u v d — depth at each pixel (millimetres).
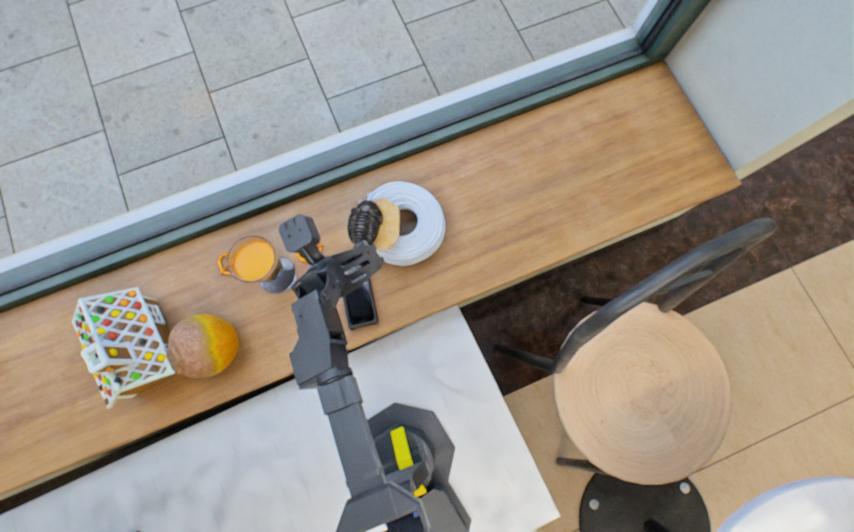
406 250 867
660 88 1014
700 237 1534
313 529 871
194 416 1259
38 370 868
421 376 937
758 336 1458
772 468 1368
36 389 860
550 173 965
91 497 882
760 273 1506
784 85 794
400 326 891
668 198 954
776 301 1485
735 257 758
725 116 936
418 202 890
